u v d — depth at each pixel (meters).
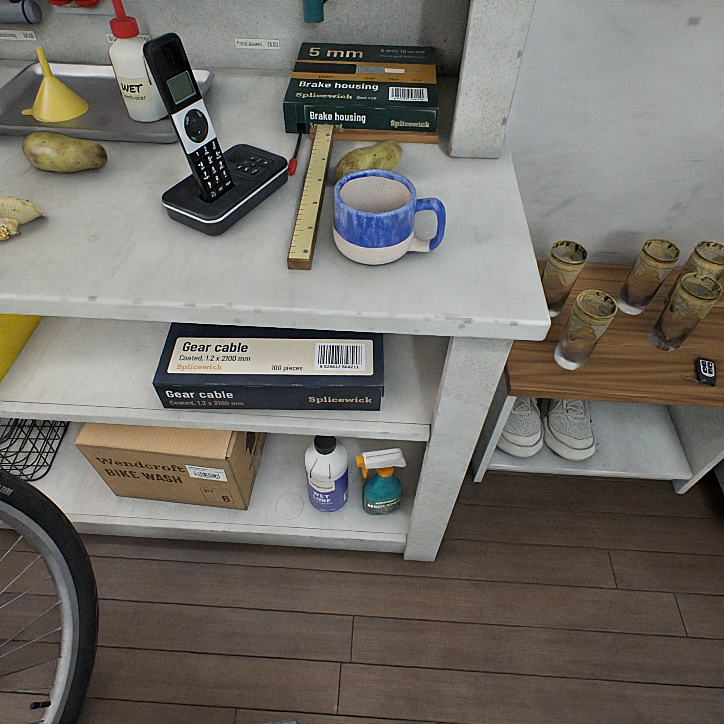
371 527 1.132
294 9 0.842
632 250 1.181
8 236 0.600
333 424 0.784
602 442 1.287
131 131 0.725
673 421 1.325
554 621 1.110
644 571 1.178
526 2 0.586
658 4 0.819
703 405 0.980
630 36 0.855
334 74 0.797
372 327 0.552
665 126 0.964
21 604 1.118
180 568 1.169
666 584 1.161
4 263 0.580
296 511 1.153
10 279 0.564
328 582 1.154
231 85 0.870
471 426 0.745
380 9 0.835
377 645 1.077
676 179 1.043
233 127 0.781
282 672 1.044
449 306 0.546
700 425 1.216
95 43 0.898
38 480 1.191
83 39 0.895
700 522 1.253
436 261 0.592
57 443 1.253
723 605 1.134
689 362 1.020
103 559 1.180
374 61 0.829
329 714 1.004
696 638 1.093
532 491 1.298
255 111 0.813
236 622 1.101
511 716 1.003
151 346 0.877
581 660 1.064
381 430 0.778
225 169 0.609
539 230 1.154
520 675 1.046
